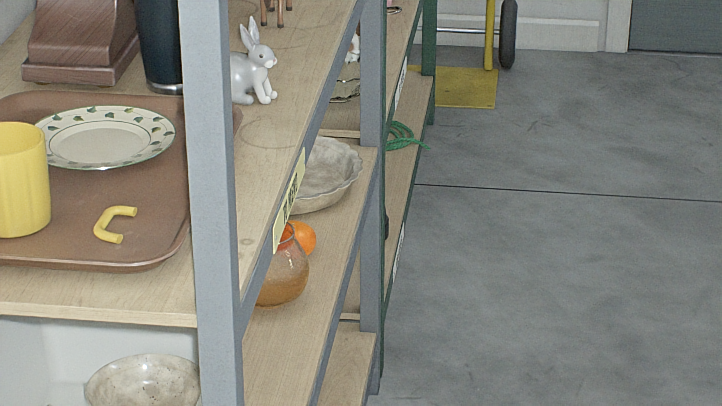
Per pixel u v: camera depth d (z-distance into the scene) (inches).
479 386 112.79
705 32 170.93
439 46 174.62
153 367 75.05
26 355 73.44
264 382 77.13
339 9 83.22
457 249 131.56
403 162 134.47
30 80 73.02
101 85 73.17
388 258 118.95
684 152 149.20
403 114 143.85
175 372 74.83
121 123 68.25
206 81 50.08
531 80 165.58
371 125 101.61
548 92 162.60
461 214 137.40
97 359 76.32
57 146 66.42
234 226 53.51
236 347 55.23
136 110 68.88
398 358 116.16
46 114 70.14
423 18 149.63
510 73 167.36
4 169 57.72
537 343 118.09
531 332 119.52
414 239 133.17
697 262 129.57
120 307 55.06
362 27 98.45
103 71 72.29
